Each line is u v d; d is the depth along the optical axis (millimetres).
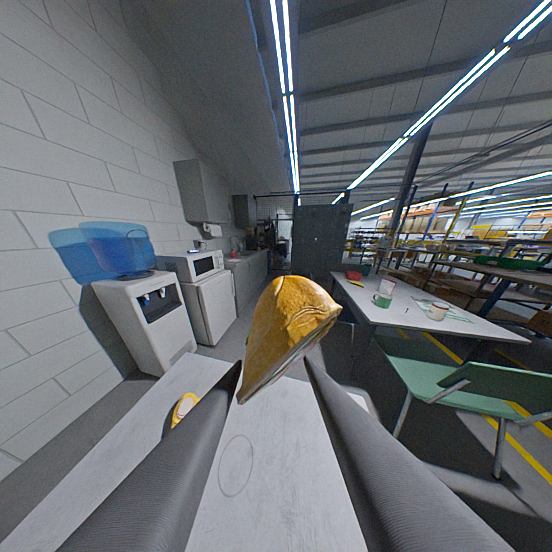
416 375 710
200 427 61
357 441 52
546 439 739
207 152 1665
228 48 2002
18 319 608
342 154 6799
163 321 917
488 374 451
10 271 583
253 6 2383
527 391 453
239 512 191
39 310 657
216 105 1853
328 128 5042
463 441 729
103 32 780
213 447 60
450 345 1352
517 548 481
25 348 630
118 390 947
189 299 1119
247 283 1971
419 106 4211
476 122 4788
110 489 208
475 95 3863
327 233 2750
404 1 2219
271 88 3731
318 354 1245
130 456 238
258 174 3509
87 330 815
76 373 787
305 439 260
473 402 599
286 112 1859
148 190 1071
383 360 1192
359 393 944
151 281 820
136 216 1008
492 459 672
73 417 790
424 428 777
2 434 595
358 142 5896
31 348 644
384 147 6218
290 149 2678
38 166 624
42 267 655
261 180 3788
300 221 2787
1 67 534
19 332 613
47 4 613
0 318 571
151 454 52
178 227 1359
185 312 1095
